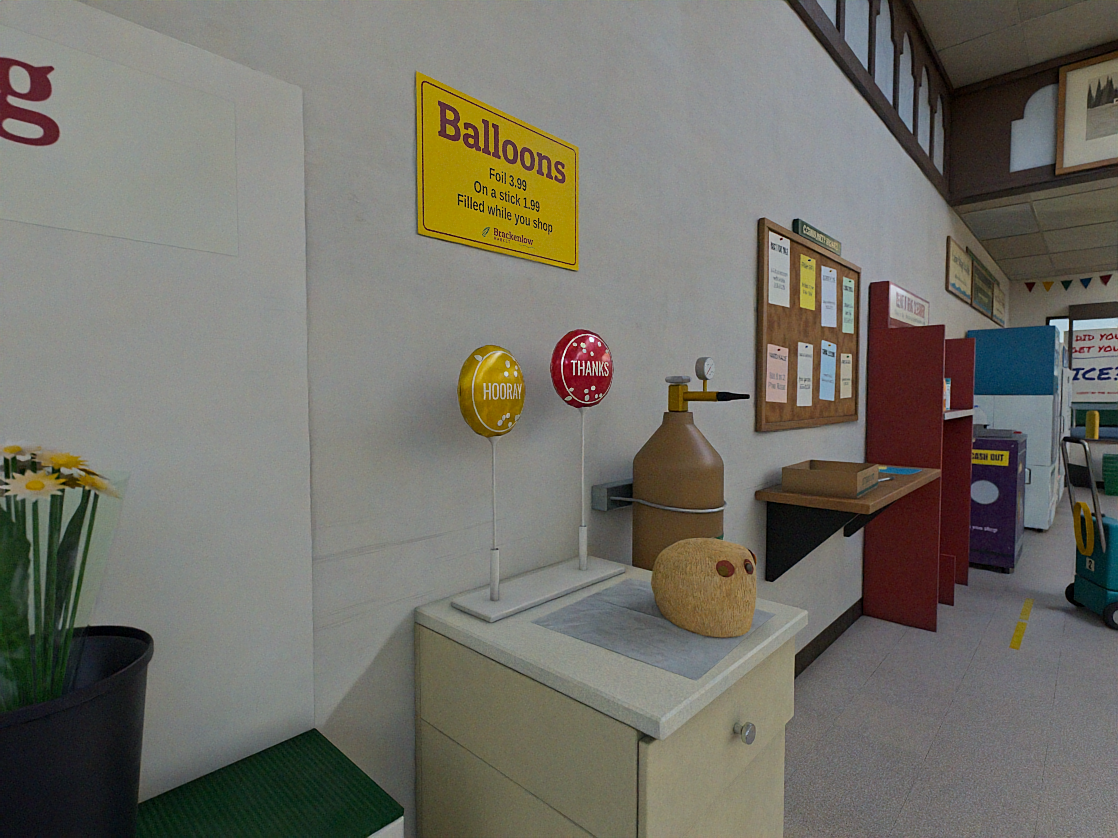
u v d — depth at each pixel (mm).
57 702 527
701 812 848
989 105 4476
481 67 1189
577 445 1443
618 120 1527
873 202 3229
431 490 1129
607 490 1450
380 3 1021
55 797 537
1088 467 3123
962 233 5289
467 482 1193
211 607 830
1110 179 4240
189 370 802
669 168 1711
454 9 1136
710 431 1939
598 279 1485
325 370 967
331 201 967
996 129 4451
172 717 799
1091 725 2191
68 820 547
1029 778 1891
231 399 842
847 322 2892
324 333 964
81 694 542
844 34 2740
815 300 2562
